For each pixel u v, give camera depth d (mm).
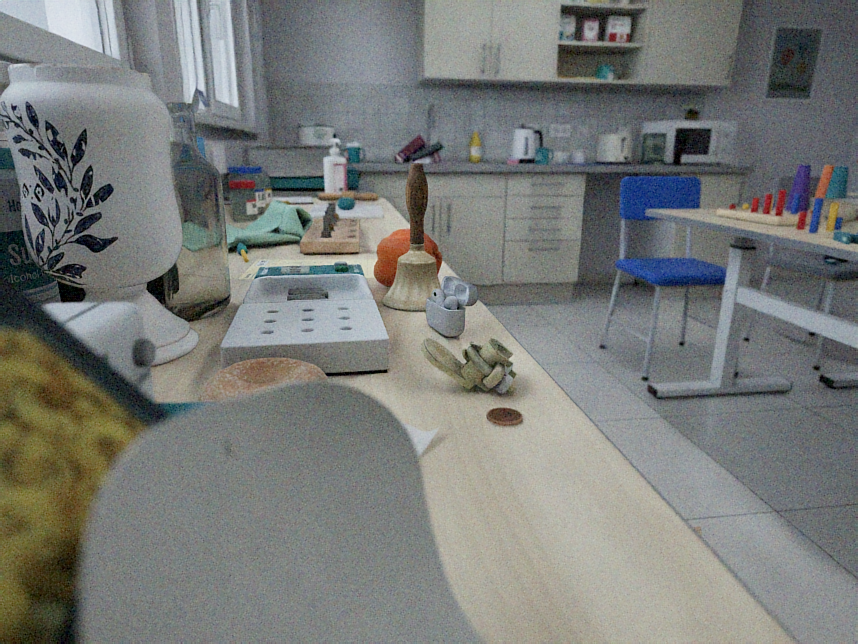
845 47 4144
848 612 1266
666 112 4072
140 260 462
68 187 428
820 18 4057
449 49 3450
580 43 3564
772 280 4536
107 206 438
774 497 1686
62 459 137
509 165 3401
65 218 432
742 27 3994
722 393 2374
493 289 3715
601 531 279
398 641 177
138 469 123
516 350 530
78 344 171
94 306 282
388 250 733
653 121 4076
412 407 412
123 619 102
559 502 302
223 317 625
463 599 236
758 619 228
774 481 1768
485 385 430
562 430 380
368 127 3802
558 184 3473
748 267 2225
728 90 4104
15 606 105
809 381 2542
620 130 4050
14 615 104
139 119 441
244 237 1019
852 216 1886
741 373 2627
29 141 419
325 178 1998
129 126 436
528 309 3648
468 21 3422
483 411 406
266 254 995
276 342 452
